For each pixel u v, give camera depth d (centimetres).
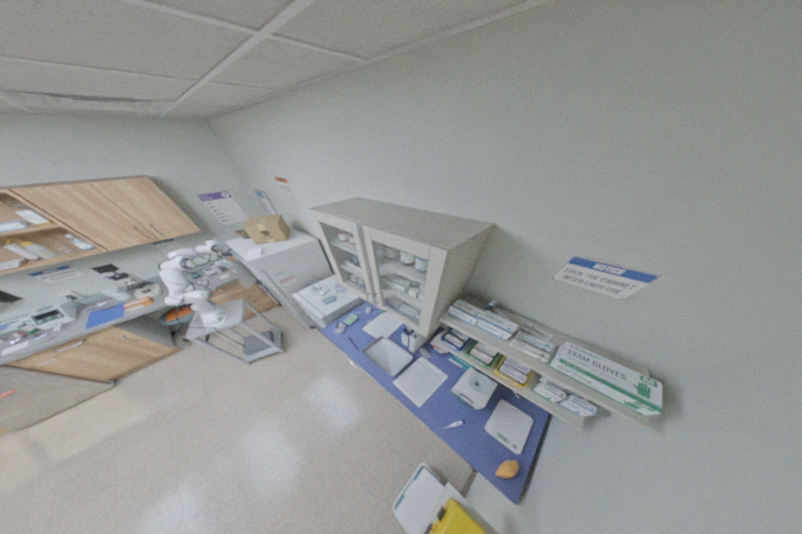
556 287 69.8
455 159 63.9
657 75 34.1
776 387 42.6
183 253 145.9
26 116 125.8
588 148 44.4
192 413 175.5
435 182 73.6
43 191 128.2
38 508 130.9
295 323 261.1
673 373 63.4
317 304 167.3
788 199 33.7
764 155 32.7
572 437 83.0
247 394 187.9
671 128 36.4
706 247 42.7
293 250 168.1
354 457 148.5
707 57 30.7
